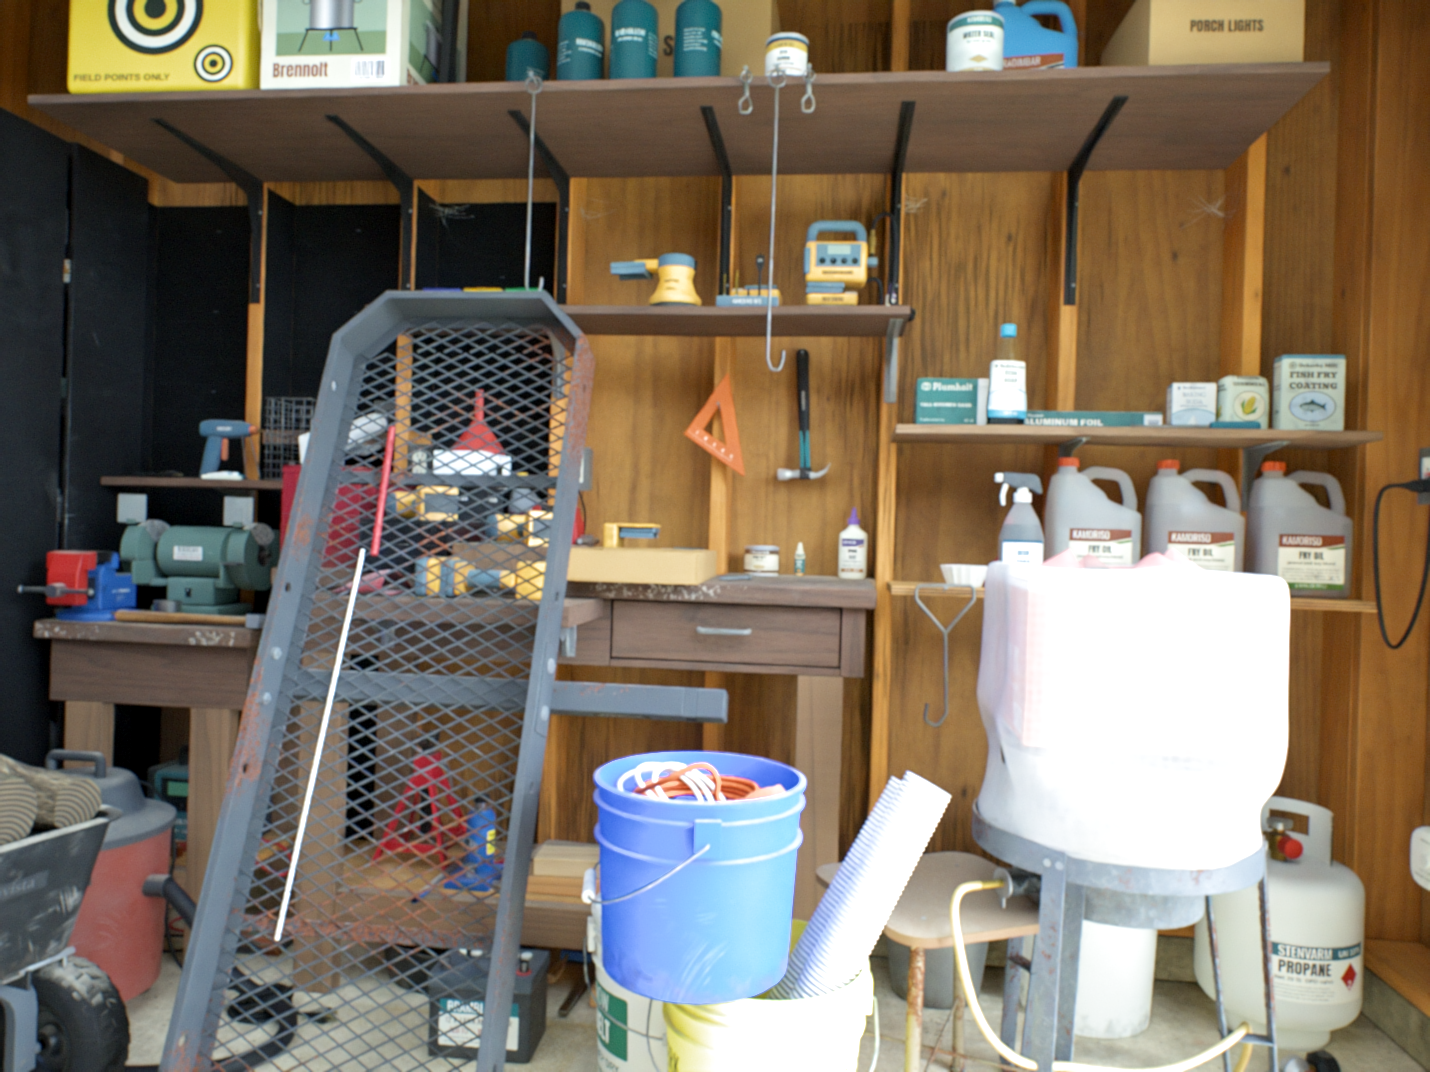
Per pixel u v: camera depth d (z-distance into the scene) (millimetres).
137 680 2186
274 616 1711
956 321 2473
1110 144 2146
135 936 1951
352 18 2022
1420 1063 1926
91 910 1877
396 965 2119
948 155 2234
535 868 2105
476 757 2619
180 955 2252
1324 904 1921
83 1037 1577
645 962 1331
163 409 2731
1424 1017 1918
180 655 2174
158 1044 1869
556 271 2455
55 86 2778
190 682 2171
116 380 2483
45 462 2272
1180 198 2409
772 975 1371
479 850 2154
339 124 2148
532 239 2605
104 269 2431
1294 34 1848
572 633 2022
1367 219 2216
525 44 2138
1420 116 2179
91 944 1881
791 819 1385
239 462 2703
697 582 1890
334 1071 1789
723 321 2228
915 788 1454
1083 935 1995
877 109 2006
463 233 2629
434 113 2090
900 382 2489
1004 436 2156
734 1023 1345
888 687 2352
